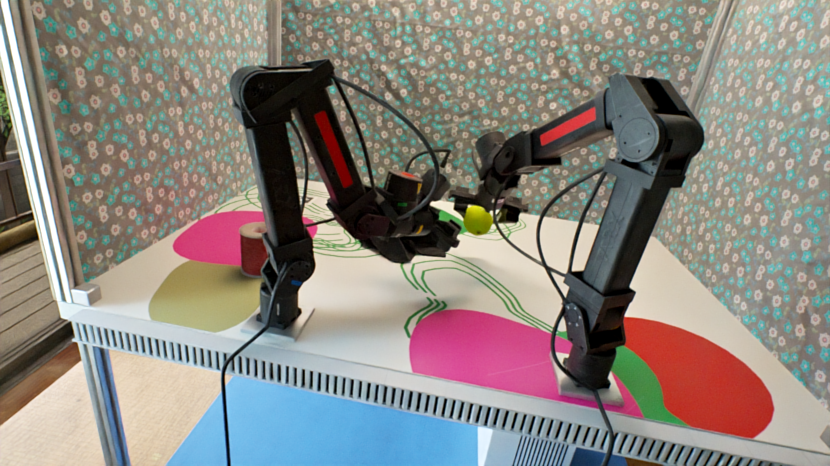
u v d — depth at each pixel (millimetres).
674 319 851
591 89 1193
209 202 1089
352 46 1253
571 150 660
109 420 799
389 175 712
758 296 829
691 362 725
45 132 604
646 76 1160
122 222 808
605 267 574
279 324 671
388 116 1310
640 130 498
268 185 584
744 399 652
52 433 1344
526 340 733
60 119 649
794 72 826
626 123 514
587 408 604
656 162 497
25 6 544
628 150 514
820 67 765
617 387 634
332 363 633
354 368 628
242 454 1108
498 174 788
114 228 790
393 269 918
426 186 764
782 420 618
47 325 1800
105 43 707
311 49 1275
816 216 725
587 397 611
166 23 838
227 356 636
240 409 1240
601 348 605
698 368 711
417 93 1272
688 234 1106
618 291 588
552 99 1219
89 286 695
